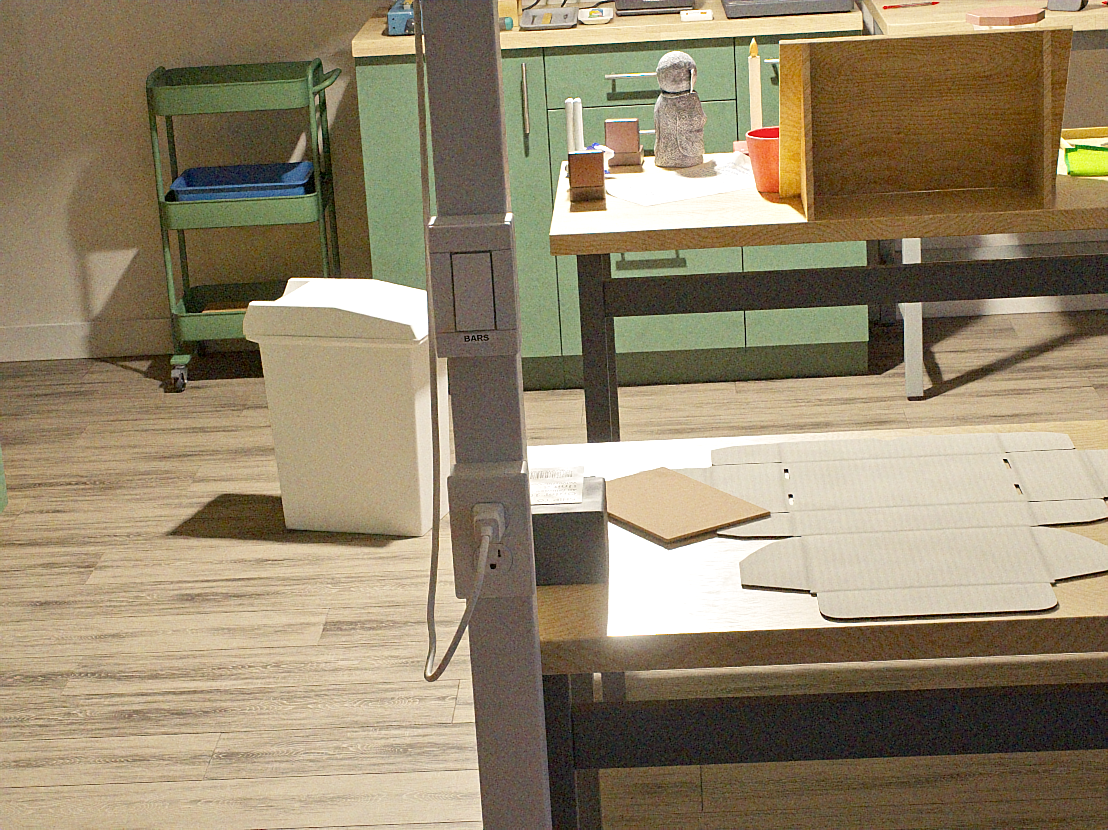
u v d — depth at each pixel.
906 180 4.041
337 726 4.258
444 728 4.223
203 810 3.971
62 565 5.127
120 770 4.137
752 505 2.595
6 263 6.652
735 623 2.302
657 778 3.985
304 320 5.073
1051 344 6.282
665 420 5.852
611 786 3.967
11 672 4.581
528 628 2.217
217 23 6.444
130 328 6.679
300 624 4.727
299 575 4.988
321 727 4.258
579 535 2.406
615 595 2.389
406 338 5.010
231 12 6.434
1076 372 6.031
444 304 2.091
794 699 2.350
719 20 5.811
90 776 4.121
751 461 2.750
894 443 2.781
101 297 6.671
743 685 4.323
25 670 4.586
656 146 4.387
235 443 5.879
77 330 6.686
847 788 3.909
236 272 6.638
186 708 4.371
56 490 5.613
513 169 5.939
